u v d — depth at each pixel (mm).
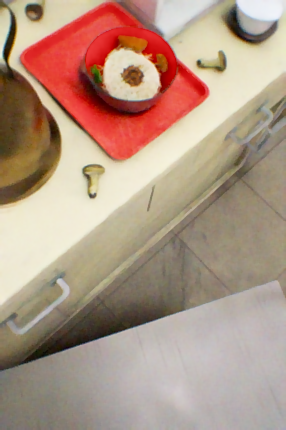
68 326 1373
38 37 732
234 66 745
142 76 618
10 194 594
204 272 1480
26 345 1081
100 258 1007
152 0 683
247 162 1662
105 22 755
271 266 1509
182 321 640
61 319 1176
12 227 601
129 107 628
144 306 1418
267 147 1696
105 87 685
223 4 799
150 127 680
